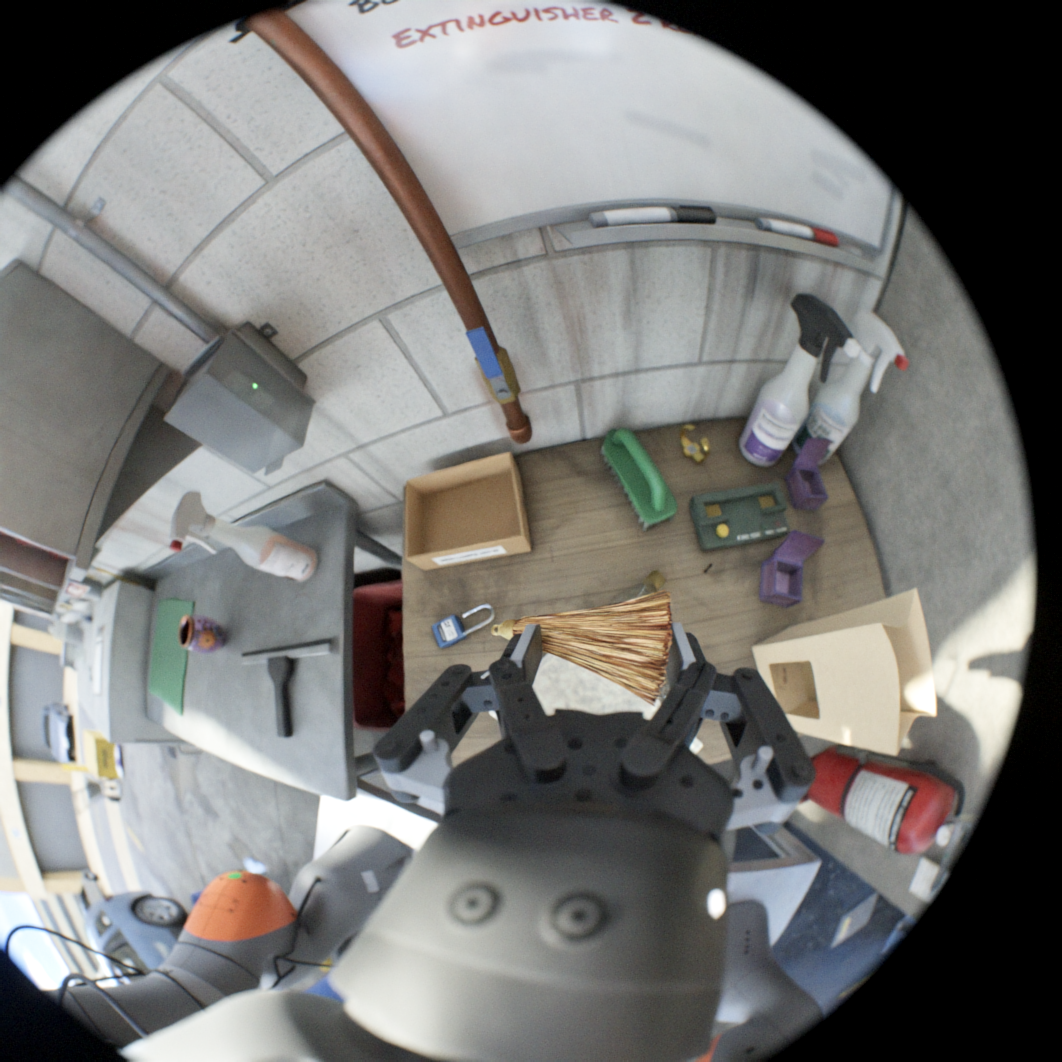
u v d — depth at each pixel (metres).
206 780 1.905
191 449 0.423
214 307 0.245
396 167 0.123
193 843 1.827
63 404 0.162
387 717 1.116
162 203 0.097
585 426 0.508
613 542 0.470
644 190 0.133
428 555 0.516
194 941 0.143
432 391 0.437
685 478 0.444
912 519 0.156
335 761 0.526
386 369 0.391
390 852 0.532
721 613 0.374
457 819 0.054
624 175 0.124
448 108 0.082
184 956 0.110
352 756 0.542
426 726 0.106
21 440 0.119
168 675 0.857
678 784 0.061
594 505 0.497
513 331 0.339
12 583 0.285
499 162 0.135
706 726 0.340
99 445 0.217
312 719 0.570
